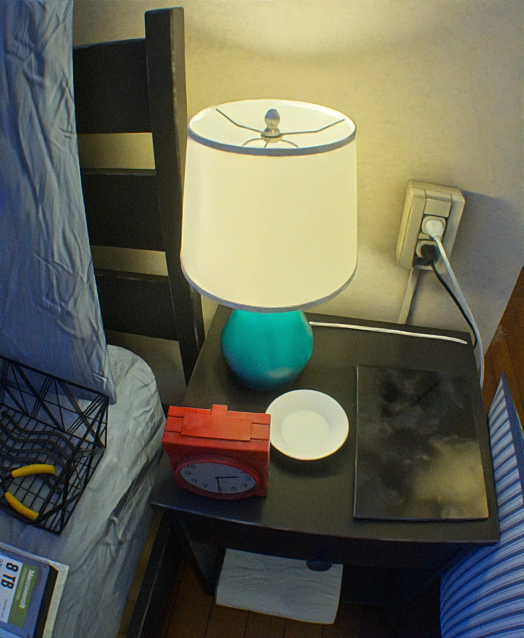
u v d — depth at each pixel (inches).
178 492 19.98
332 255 17.87
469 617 17.96
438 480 20.26
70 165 17.43
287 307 18.14
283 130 20.83
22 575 14.90
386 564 22.13
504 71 18.44
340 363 26.63
